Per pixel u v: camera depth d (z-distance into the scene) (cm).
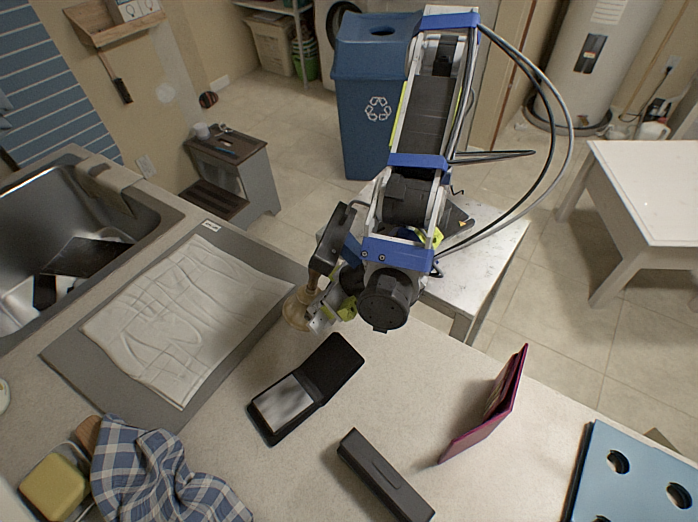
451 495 52.1
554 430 56.9
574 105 252.4
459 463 54.6
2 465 57.3
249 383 63.9
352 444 51.6
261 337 69.0
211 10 302.0
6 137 130.8
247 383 63.9
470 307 70.4
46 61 131.3
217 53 322.4
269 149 271.8
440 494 52.3
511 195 227.7
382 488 48.0
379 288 39.9
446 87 42.9
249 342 67.6
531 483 52.6
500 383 52.8
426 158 41.4
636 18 209.9
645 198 149.0
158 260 81.6
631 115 279.5
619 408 145.1
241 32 333.7
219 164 191.9
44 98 135.2
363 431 58.1
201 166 206.9
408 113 43.5
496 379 60.2
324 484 53.7
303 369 64.1
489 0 189.4
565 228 208.0
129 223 114.3
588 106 250.7
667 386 149.7
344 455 53.1
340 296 52.2
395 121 43.5
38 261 114.4
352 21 197.0
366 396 61.6
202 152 193.5
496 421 47.3
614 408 145.2
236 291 75.0
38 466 52.8
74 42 142.0
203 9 296.2
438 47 48.9
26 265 112.1
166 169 197.3
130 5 143.7
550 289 182.2
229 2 312.2
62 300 76.7
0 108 91.9
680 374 152.5
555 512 50.3
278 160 262.4
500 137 268.5
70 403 63.1
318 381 62.3
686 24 237.4
